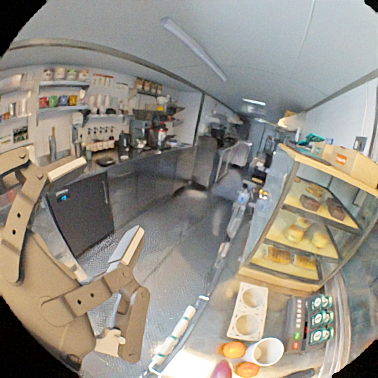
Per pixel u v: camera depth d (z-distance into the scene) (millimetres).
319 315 203
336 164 367
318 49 396
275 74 1015
